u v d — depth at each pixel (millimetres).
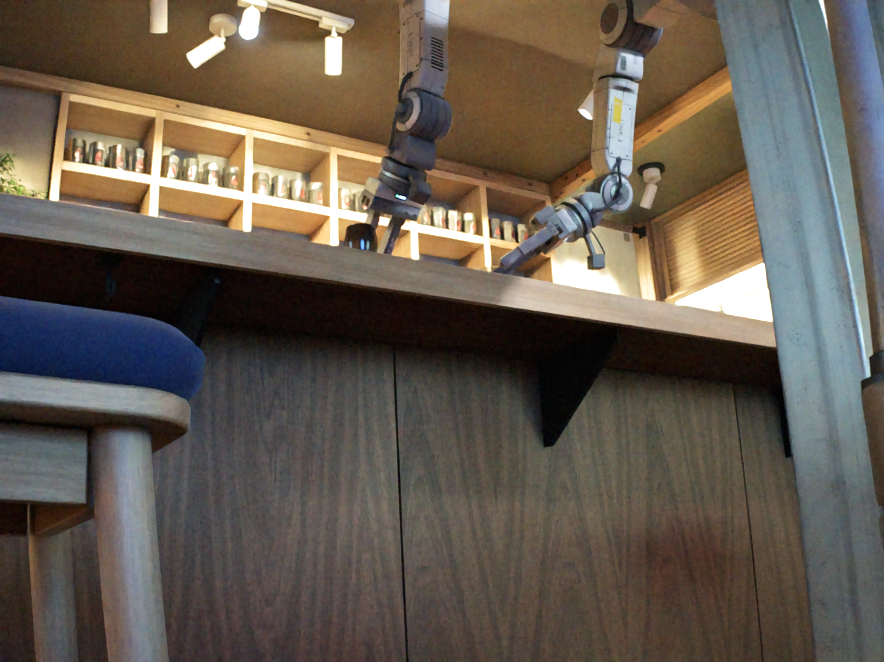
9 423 500
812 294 694
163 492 1196
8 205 946
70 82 3129
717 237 4297
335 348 1391
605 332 1439
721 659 1626
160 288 1159
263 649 1207
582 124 3696
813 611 657
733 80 785
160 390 520
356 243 1242
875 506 625
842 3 624
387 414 1407
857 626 623
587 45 3161
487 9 2940
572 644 1467
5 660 1031
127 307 1219
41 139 3066
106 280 1049
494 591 1419
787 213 723
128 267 1085
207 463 1239
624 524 1590
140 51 3021
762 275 4311
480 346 1487
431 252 3979
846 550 641
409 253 3729
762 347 1544
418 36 1296
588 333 1450
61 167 3043
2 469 490
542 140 3811
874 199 591
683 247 4483
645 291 4587
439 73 1298
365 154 3725
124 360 502
